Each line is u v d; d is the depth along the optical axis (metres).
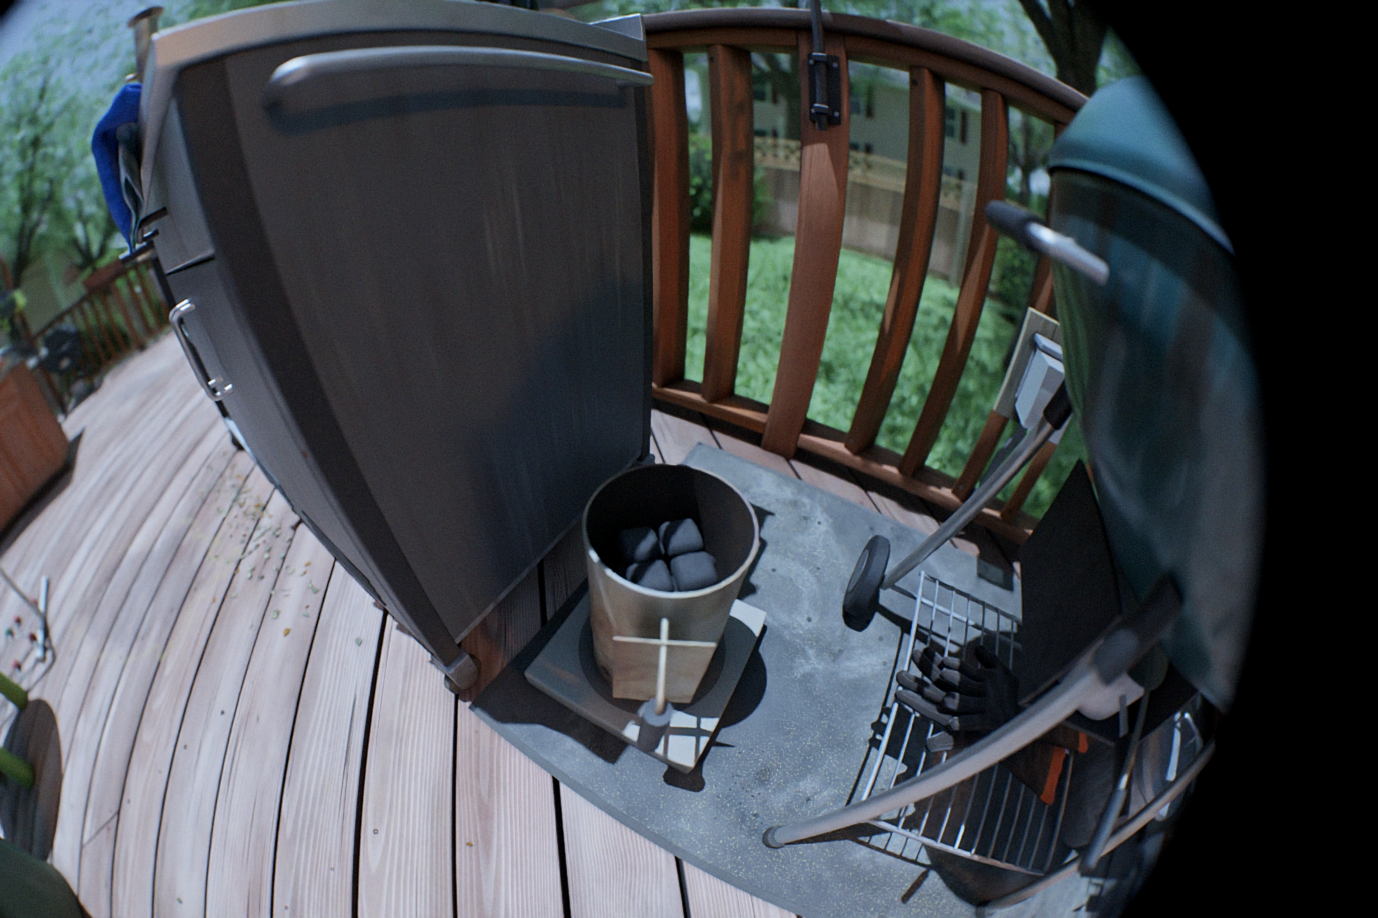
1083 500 0.210
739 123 0.638
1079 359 0.142
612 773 0.554
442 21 0.233
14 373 1.104
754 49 0.516
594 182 0.481
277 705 0.661
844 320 3.017
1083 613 0.166
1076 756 0.265
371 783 0.560
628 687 0.487
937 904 0.245
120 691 0.643
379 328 0.349
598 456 0.750
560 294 0.518
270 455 0.591
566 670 0.648
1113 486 0.119
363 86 0.232
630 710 0.586
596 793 0.533
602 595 0.469
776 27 0.432
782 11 0.387
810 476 0.961
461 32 0.257
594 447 0.727
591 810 0.517
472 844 0.485
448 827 0.508
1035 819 0.248
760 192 4.818
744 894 0.381
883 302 3.341
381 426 0.390
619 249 0.577
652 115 0.705
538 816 0.517
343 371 0.337
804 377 0.865
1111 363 0.100
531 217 0.430
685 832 0.469
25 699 0.530
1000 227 0.154
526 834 0.497
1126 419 0.094
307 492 0.492
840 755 0.499
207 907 0.330
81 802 0.390
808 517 0.865
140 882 0.312
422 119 0.285
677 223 0.878
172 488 1.250
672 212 0.857
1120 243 0.060
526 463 0.593
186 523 1.090
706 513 0.551
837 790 0.459
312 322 0.298
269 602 0.849
